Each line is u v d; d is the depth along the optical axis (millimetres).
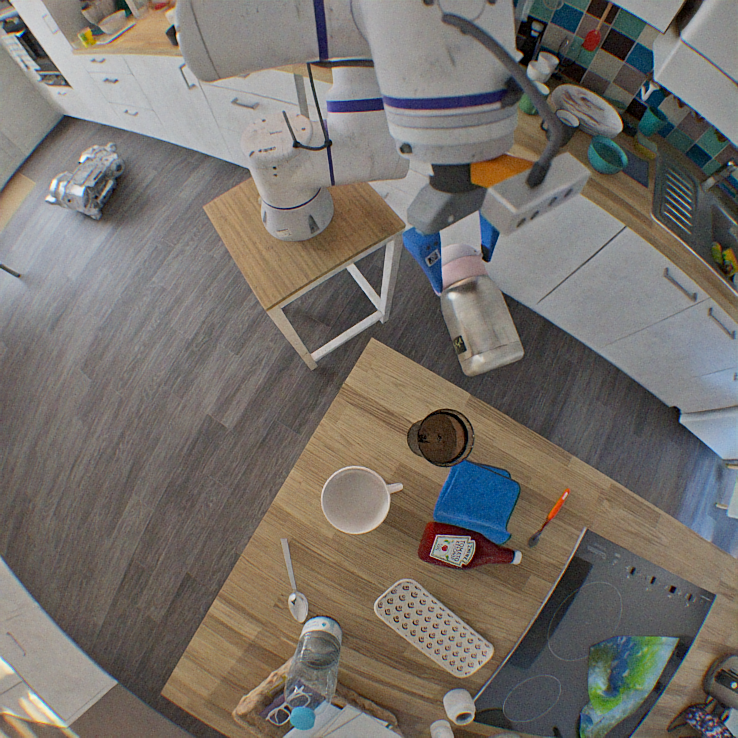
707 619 544
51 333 1644
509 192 183
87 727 813
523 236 1180
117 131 1997
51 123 2042
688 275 793
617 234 902
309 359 1413
